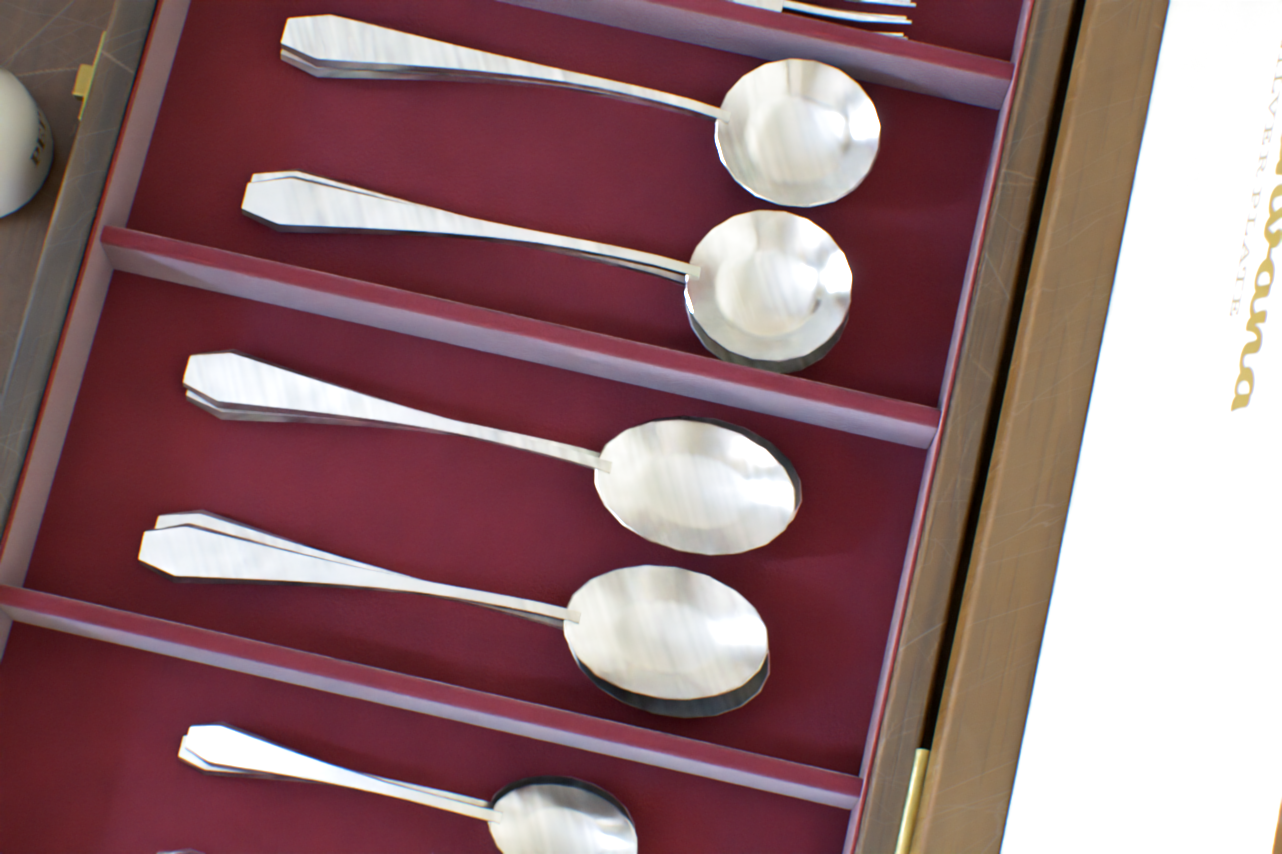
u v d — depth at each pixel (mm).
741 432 869
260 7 909
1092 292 844
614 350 856
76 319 855
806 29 881
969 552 887
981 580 821
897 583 870
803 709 860
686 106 878
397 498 873
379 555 868
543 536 871
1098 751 746
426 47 890
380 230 877
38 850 845
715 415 881
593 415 880
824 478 877
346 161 898
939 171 901
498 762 854
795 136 891
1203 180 788
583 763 855
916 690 826
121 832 847
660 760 841
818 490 876
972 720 812
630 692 852
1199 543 714
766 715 859
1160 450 762
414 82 904
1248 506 687
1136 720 724
